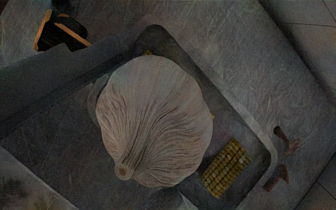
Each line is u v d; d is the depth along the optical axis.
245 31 0.461
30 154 0.457
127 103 0.123
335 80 0.453
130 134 0.122
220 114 0.486
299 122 0.514
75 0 0.414
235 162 0.458
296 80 0.494
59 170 0.471
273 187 0.516
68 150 0.465
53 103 0.088
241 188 0.505
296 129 0.516
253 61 0.474
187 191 0.493
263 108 0.496
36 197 0.473
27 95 0.079
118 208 0.501
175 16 0.441
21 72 0.079
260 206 0.544
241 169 0.468
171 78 0.124
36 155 0.459
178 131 0.123
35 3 0.406
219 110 0.484
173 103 0.121
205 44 0.457
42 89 0.084
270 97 0.494
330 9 0.311
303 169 0.540
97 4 0.420
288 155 0.495
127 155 0.117
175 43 0.426
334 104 0.542
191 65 0.451
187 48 0.415
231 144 0.468
